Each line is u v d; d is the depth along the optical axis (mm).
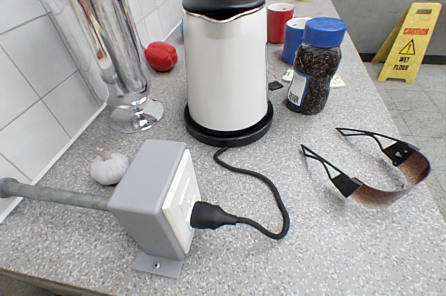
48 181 378
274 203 326
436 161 1445
